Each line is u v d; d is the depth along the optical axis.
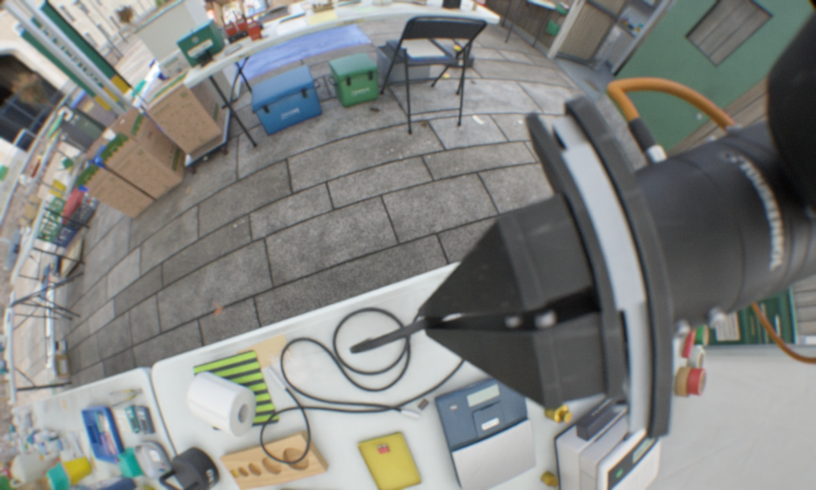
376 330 0.414
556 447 0.352
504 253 0.059
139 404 0.355
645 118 1.025
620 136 1.420
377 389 0.390
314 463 0.340
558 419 0.341
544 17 1.335
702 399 0.324
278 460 0.332
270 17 0.720
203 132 1.155
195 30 0.457
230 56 0.628
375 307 0.422
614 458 0.208
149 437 0.338
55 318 0.986
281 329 0.412
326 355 0.405
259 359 0.399
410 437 0.378
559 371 0.053
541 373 0.054
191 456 0.305
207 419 0.287
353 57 1.153
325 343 0.409
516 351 0.063
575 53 1.690
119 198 0.980
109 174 0.762
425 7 0.717
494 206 1.275
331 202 1.265
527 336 0.058
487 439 0.341
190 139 1.131
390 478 0.358
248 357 0.397
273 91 1.074
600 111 1.531
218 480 0.328
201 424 0.364
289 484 0.348
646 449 0.204
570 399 0.050
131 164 0.850
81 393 0.327
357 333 0.413
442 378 0.400
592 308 0.051
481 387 0.366
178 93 0.760
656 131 0.971
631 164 1.418
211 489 0.326
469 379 0.399
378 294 0.426
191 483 0.266
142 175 0.993
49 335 0.926
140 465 0.289
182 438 0.350
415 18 0.598
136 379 0.370
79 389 0.329
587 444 0.283
